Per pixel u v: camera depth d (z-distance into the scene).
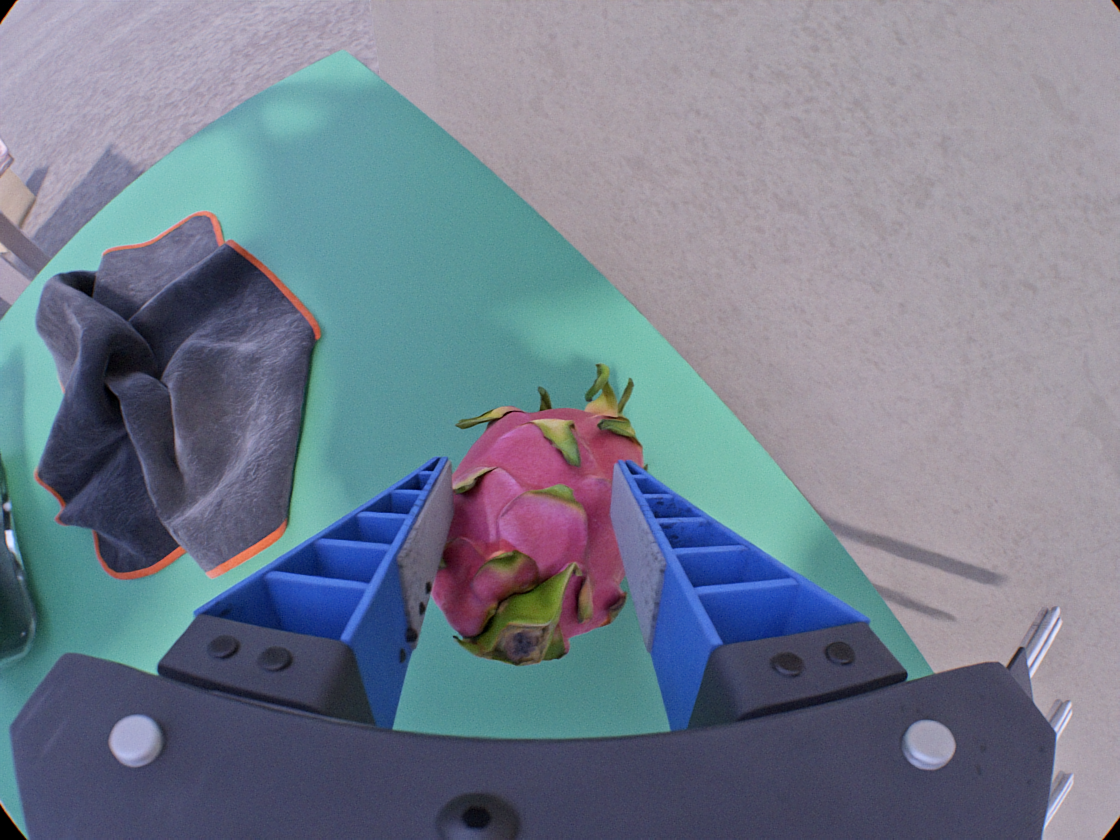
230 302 0.217
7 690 0.122
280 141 0.253
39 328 0.147
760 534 0.226
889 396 0.310
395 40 0.474
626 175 0.383
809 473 0.454
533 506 0.130
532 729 0.186
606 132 0.362
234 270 0.214
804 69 0.201
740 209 0.317
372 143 0.260
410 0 0.392
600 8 0.265
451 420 0.220
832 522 0.470
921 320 0.250
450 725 0.182
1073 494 0.196
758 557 0.083
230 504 0.177
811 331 0.339
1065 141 0.109
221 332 0.209
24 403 0.178
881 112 0.185
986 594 0.314
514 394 0.228
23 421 0.175
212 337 0.206
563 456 0.146
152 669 0.160
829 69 0.190
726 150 0.288
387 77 0.560
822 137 0.226
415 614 0.087
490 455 0.150
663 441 0.232
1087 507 0.187
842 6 0.155
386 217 0.245
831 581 0.224
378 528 0.094
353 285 0.232
